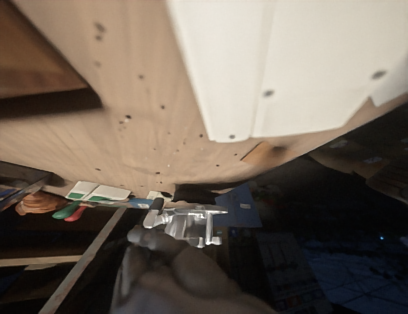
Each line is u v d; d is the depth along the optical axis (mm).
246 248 1352
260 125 73
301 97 58
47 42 56
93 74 67
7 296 438
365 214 4773
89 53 59
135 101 81
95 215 605
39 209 267
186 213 198
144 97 78
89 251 358
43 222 513
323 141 116
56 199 286
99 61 62
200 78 51
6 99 80
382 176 172
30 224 494
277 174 1813
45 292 474
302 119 69
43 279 600
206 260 73
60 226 522
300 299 1094
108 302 742
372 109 86
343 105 61
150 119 94
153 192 267
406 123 704
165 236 93
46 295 459
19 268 656
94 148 127
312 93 56
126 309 54
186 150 130
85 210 608
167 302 53
